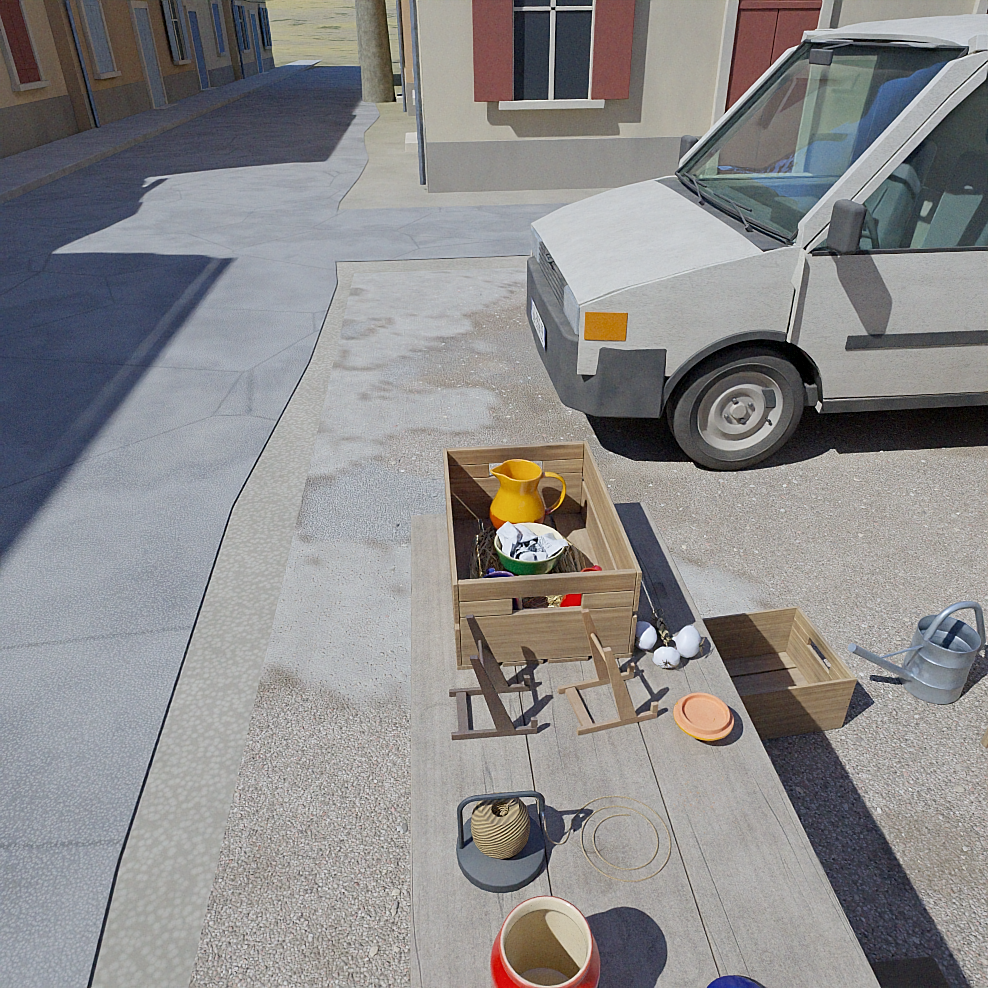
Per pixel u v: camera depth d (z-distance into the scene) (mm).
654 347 3231
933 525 3214
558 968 961
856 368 3346
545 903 889
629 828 1142
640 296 3124
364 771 2184
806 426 4004
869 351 3303
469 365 4765
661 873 1082
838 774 2161
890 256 3103
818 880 1071
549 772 1229
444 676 1412
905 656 2447
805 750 2233
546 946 951
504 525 1623
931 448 3793
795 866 1089
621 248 3508
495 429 4008
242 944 1776
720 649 2496
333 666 2542
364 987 1695
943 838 1989
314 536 3187
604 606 1377
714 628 2442
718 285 3098
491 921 1026
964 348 3336
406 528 3236
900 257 3109
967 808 2064
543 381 4537
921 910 1829
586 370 3313
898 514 3289
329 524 3263
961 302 3222
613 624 1401
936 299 3206
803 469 3626
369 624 2719
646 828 1142
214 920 1824
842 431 3951
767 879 1073
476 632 1294
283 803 2097
